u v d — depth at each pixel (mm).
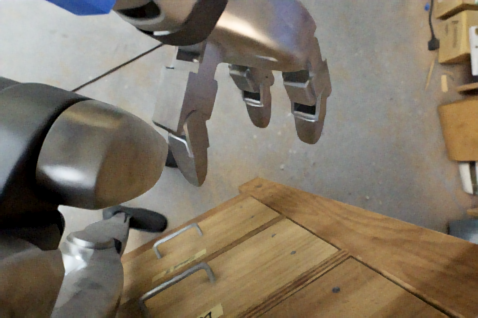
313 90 180
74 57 792
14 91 170
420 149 1124
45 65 773
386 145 1080
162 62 855
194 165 156
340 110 1022
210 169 901
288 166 973
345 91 1026
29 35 762
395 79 1084
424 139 1129
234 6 115
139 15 133
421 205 1132
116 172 199
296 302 278
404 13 1088
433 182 1146
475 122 1018
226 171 915
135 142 216
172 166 853
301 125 214
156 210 860
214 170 905
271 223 502
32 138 157
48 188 170
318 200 504
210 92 144
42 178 165
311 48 156
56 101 174
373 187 1068
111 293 343
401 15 1085
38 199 176
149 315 369
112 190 202
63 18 782
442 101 1148
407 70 1098
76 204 189
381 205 1080
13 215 158
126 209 806
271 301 296
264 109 242
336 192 1026
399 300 227
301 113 209
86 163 174
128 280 544
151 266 563
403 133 1100
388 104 1078
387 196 1087
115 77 821
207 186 900
